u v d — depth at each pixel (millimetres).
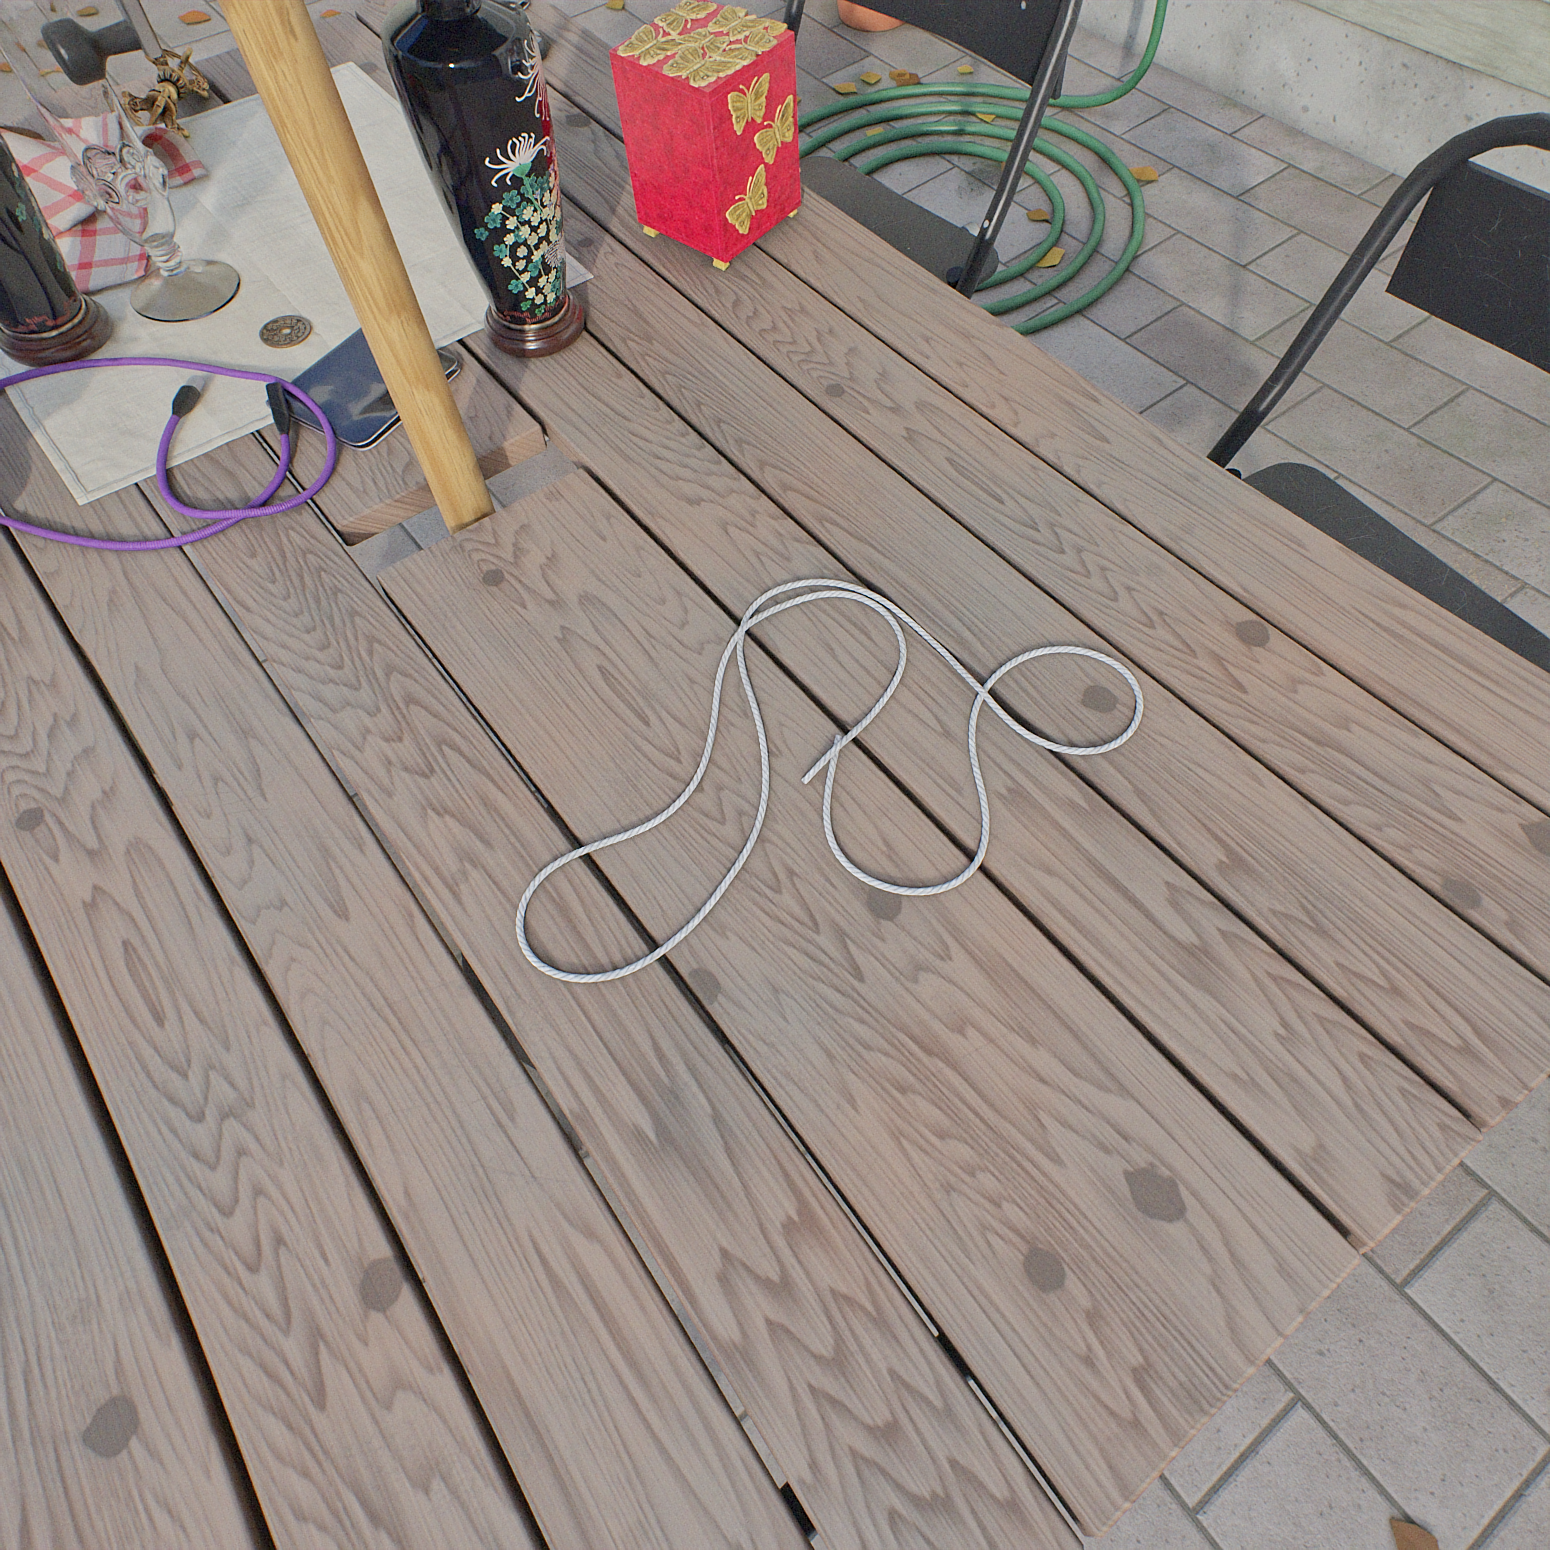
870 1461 490
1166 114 2422
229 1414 516
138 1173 574
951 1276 526
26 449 879
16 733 729
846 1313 520
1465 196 991
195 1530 493
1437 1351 1149
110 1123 601
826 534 794
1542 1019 581
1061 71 1285
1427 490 1788
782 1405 502
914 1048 585
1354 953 603
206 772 706
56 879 669
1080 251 2157
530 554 797
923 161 2385
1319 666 708
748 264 976
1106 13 2573
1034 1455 491
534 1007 608
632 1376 511
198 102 1153
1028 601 750
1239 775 667
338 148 620
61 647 768
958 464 827
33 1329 539
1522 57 1997
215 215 1043
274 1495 497
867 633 742
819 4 2767
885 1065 581
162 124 1127
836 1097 573
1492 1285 1178
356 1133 577
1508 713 682
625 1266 535
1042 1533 475
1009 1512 479
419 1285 548
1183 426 1902
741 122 895
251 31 571
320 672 746
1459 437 1848
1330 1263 524
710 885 643
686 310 945
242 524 826
